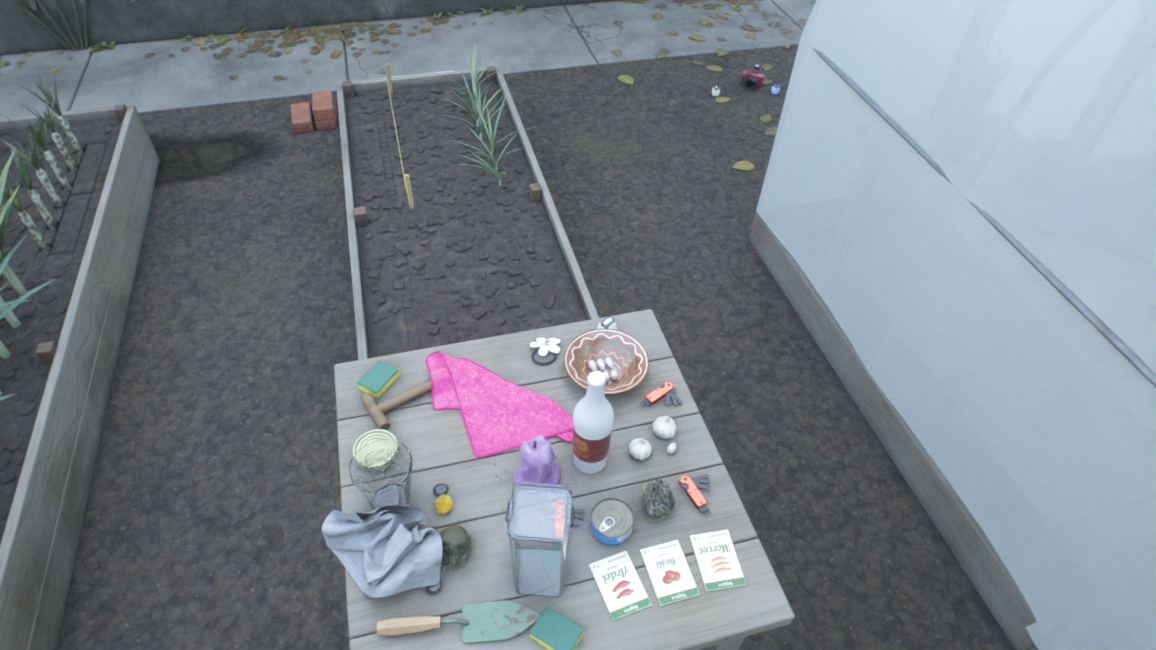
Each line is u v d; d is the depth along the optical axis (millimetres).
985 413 2037
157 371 2633
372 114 3371
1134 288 1560
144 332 2760
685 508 1491
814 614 2097
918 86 2099
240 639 1998
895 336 2347
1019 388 1901
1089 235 1646
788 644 2036
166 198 3325
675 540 1438
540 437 1469
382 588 1302
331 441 2452
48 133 3189
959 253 2013
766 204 3046
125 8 4209
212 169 3488
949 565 2213
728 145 3770
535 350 1765
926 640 2054
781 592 1375
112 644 1976
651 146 3740
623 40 4553
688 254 3169
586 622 1325
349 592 1349
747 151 3737
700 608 1349
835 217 2600
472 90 3469
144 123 3747
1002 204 1849
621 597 1356
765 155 3717
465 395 1665
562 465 1553
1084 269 1662
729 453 2469
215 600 2070
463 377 1690
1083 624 1793
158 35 4361
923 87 2081
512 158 3147
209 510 2262
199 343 2731
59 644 1970
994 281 1915
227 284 2953
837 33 2406
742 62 4403
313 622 2037
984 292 1956
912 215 2180
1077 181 1663
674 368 1748
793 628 2068
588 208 3369
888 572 2192
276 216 3260
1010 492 1990
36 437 2065
